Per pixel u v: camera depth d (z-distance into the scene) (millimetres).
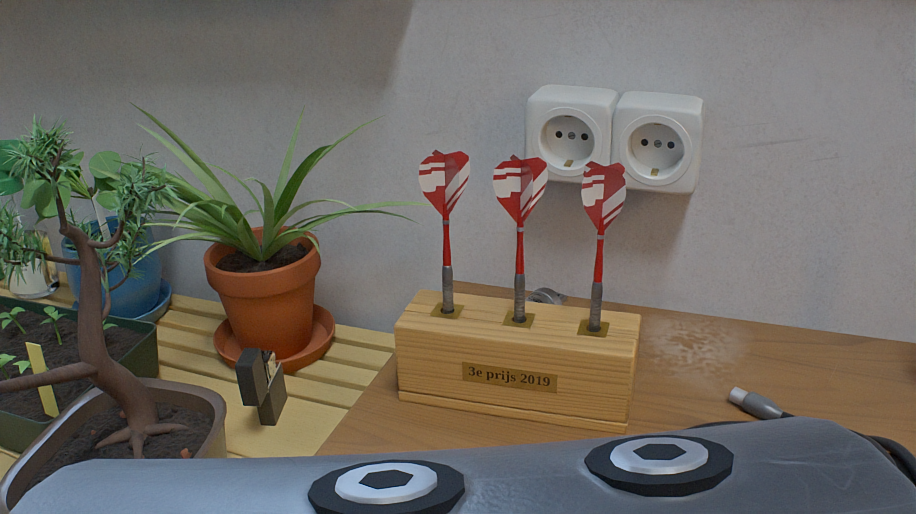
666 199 566
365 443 456
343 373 631
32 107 759
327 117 637
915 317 531
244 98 657
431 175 443
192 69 663
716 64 509
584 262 613
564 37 539
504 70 566
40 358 486
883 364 504
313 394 604
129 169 661
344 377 625
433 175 444
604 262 607
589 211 422
